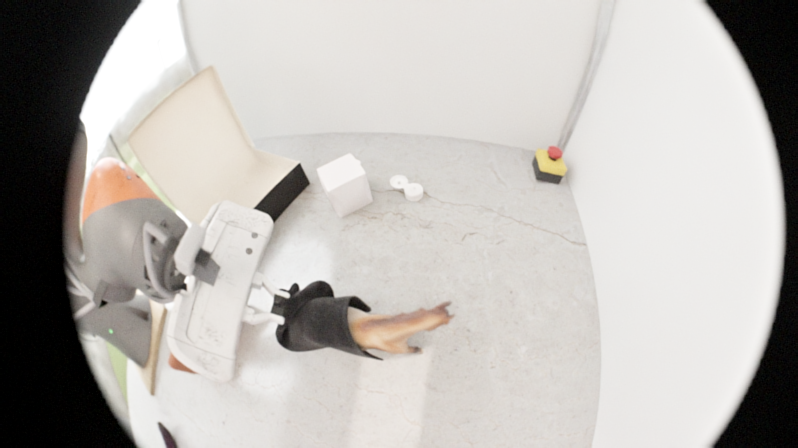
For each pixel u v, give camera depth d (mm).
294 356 282
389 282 362
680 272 143
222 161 451
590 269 363
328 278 364
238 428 180
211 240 164
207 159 400
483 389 261
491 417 235
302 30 349
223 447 138
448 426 231
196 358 99
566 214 441
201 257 116
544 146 551
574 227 421
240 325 168
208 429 150
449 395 259
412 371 281
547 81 397
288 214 446
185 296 117
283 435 197
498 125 535
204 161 393
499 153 558
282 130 634
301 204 462
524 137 545
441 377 275
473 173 510
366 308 275
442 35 363
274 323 310
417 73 452
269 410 220
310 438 204
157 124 207
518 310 329
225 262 167
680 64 86
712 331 64
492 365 282
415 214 441
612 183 317
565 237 407
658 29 90
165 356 208
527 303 335
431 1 296
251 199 478
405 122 578
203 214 440
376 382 270
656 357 143
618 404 171
